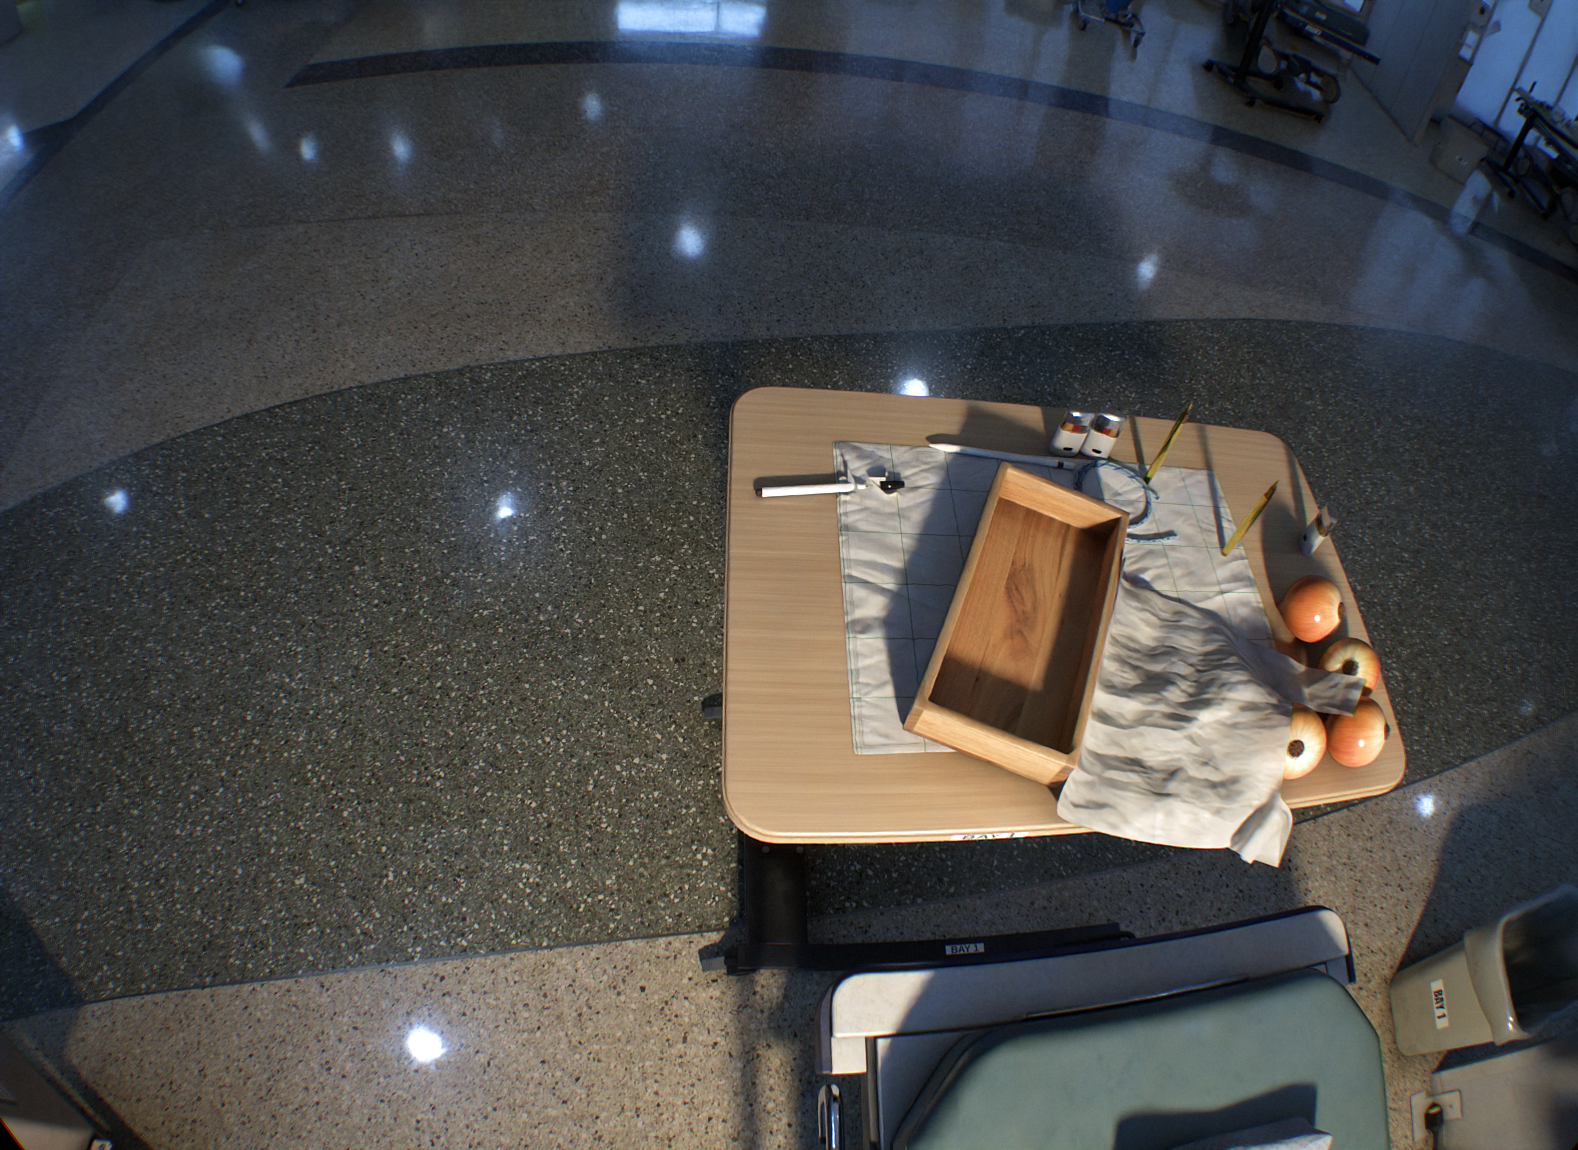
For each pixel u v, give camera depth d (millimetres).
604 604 1807
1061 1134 719
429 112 3059
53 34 4445
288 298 2301
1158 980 945
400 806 1486
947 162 3103
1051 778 721
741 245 2607
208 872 1323
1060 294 2655
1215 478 994
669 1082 1257
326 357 2160
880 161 3039
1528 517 2397
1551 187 4918
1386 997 1389
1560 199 4793
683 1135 1201
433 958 1325
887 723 760
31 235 2506
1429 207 4013
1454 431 2609
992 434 989
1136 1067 767
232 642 1625
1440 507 2334
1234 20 5458
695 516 1968
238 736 1504
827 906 1483
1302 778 760
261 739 1510
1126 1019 808
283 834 1405
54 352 2093
